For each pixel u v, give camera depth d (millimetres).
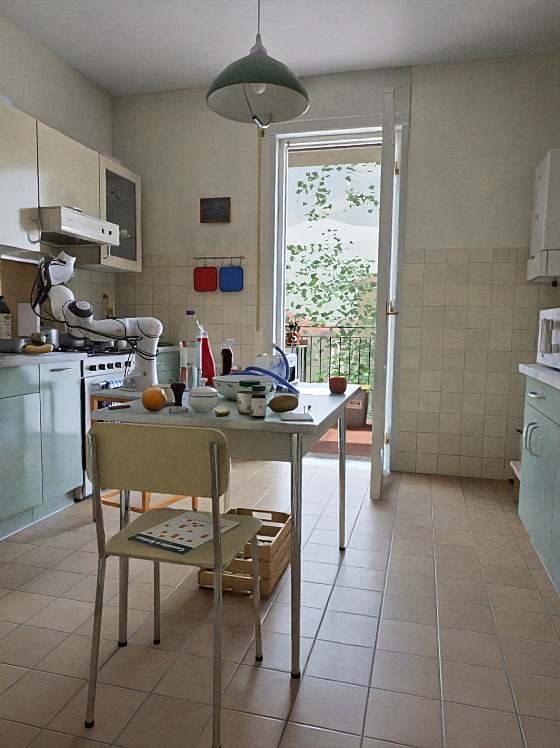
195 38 3433
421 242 3839
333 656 1750
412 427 3968
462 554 2558
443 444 3924
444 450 3926
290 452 1591
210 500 3287
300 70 3840
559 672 1686
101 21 3257
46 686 1583
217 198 4156
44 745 1362
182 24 3276
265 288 4152
